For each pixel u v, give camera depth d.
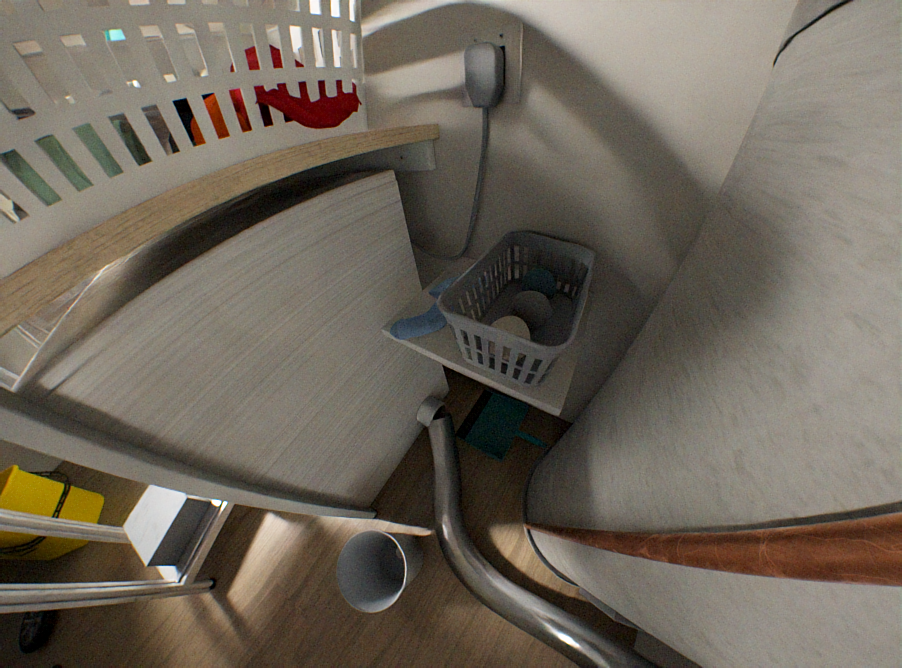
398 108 0.370
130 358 0.130
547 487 0.447
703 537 0.074
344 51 0.189
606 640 0.317
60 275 0.064
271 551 0.547
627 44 0.178
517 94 0.278
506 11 0.200
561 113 0.276
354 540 0.459
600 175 0.314
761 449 0.067
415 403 0.748
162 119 0.115
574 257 0.395
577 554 0.277
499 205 0.439
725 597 0.070
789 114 0.052
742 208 0.088
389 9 0.234
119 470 0.112
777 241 0.066
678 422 0.124
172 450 0.176
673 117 0.211
